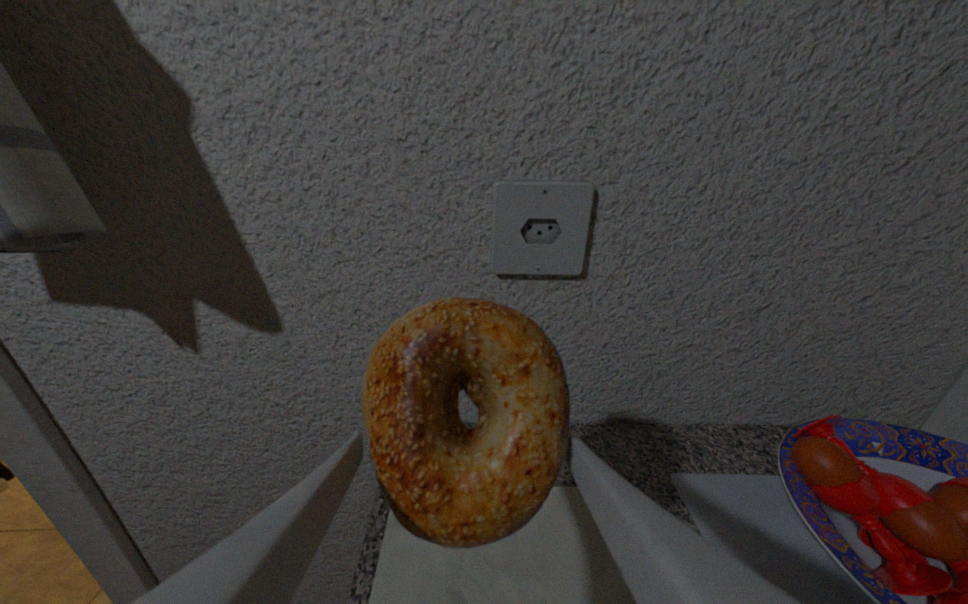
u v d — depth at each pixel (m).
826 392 0.417
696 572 0.076
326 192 0.323
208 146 0.307
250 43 0.275
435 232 0.338
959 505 0.282
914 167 0.313
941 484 0.304
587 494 0.127
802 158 0.309
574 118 0.296
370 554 0.302
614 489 0.109
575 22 0.269
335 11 0.267
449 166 0.313
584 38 0.273
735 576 0.076
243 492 0.498
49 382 0.416
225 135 0.303
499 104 0.292
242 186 0.321
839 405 0.425
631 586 0.094
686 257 0.348
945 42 0.276
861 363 0.400
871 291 0.362
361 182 0.319
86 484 0.477
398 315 0.376
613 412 0.432
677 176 0.316
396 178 0.318
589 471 0.125
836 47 0.276
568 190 0.313
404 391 0.138
